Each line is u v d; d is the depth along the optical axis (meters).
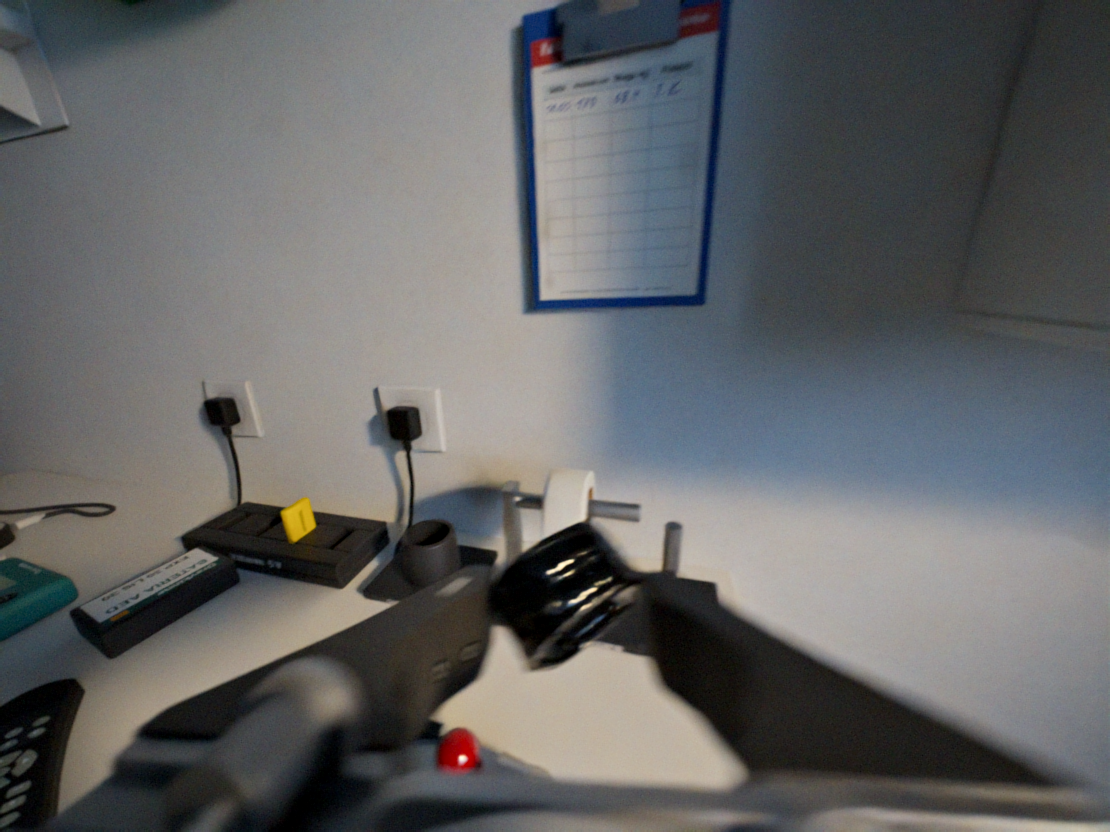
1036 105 0.261
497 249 0.415
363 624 0.095
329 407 0.546
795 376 0.376
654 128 0.337
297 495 0.620
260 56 0.419
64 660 0.377
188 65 0.445
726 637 0.090
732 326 0.378
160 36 0.443
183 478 0.685
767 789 0.053
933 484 0.373
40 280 0.626
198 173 0.485
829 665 0.080
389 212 0.435
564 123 0.354
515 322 0.435
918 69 0.291
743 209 0.346
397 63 0.385
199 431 0.635
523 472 0.493
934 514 0.381
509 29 0.352
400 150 0.410
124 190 0.524
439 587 0.118
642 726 0.300
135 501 0.667
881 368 0.355
